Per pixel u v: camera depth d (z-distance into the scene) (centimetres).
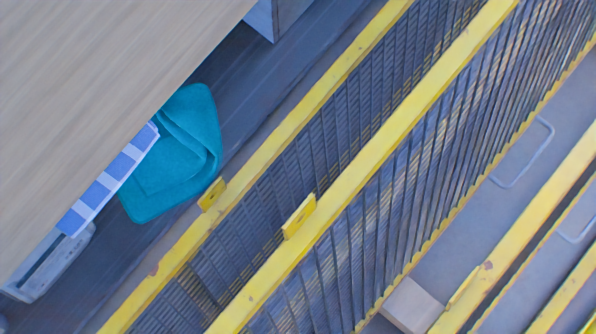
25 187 93.6
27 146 87.9
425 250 186.2
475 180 185.9
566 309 193.4
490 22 103.4
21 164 89.4
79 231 111.7
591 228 196.9
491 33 104.8
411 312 185.8
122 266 174.6
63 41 80.3
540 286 194.4
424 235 175.4
